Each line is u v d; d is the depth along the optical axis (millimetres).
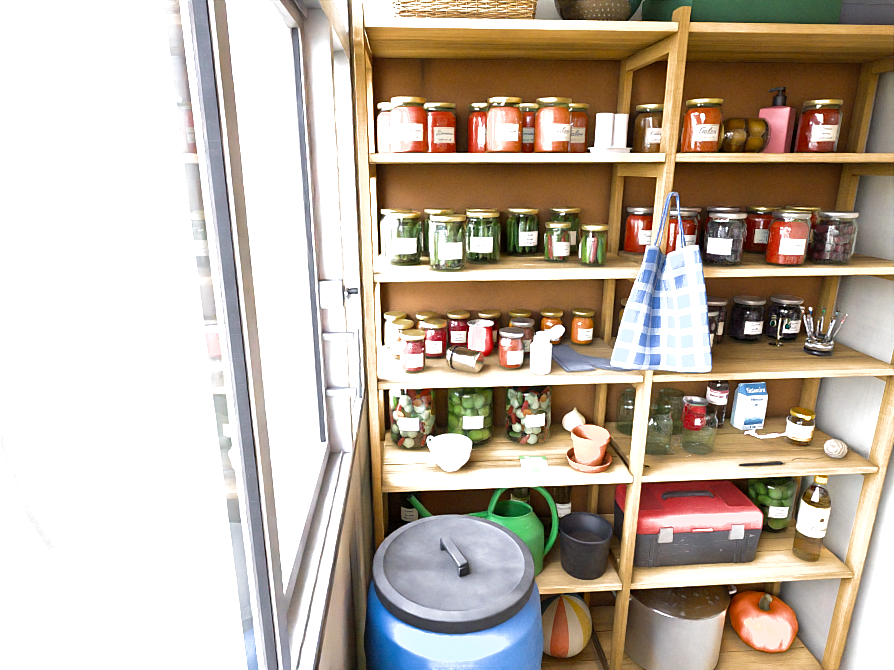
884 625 1723
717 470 1634
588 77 1640
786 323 1747
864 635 1801
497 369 1566
